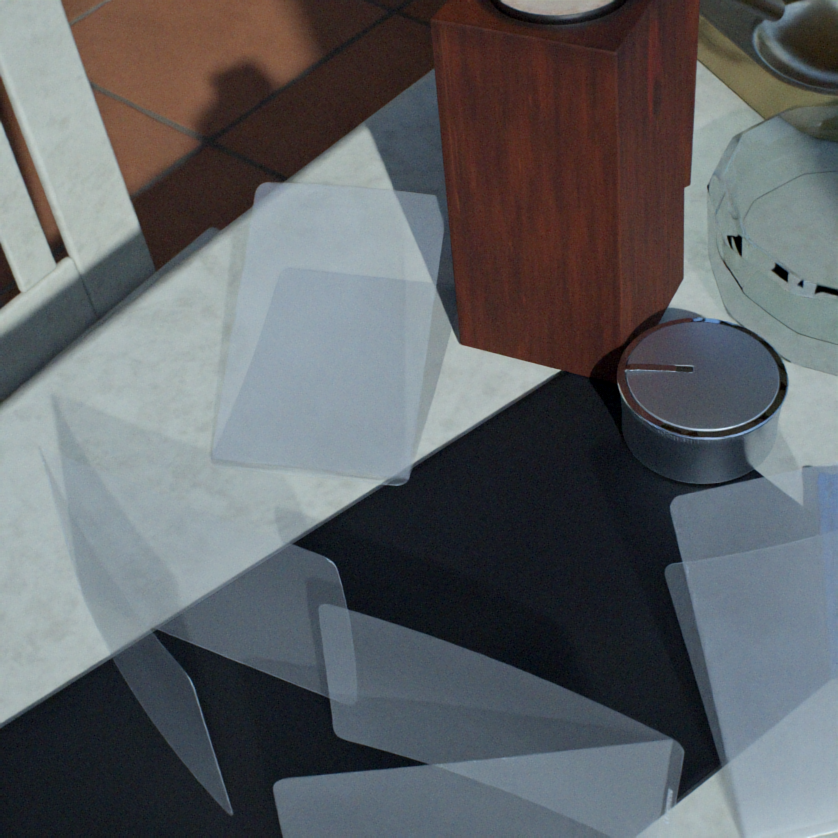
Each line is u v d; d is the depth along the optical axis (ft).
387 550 1.664
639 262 1.741
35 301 3.208
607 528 1.670
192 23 6.646
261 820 1.466
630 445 1.728
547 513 1.686
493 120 1.644
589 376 1.803
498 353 1.840
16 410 1.831
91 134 3.216
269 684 1.564
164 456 1.775
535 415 1.776
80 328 3.310
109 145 3.257
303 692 1.556
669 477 1.705
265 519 1.710
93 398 1.837
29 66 3.065
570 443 1.748
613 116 1.580
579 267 1.715
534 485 1.712
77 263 3.271
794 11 2.170
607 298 1.724
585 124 1.600
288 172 5.969
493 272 1.769
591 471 1.721
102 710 1.551
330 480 1.741
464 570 1.643
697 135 2.097
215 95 6.306
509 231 1.725
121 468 1.766
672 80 1.701
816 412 1.773
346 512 1.700
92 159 3.233
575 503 1.693
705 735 1.503
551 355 1.808
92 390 1.845
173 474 1.757
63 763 1.514
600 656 1.567
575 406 1.782
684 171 1.811
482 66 1.608
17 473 1.768
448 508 1.697
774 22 2.156
